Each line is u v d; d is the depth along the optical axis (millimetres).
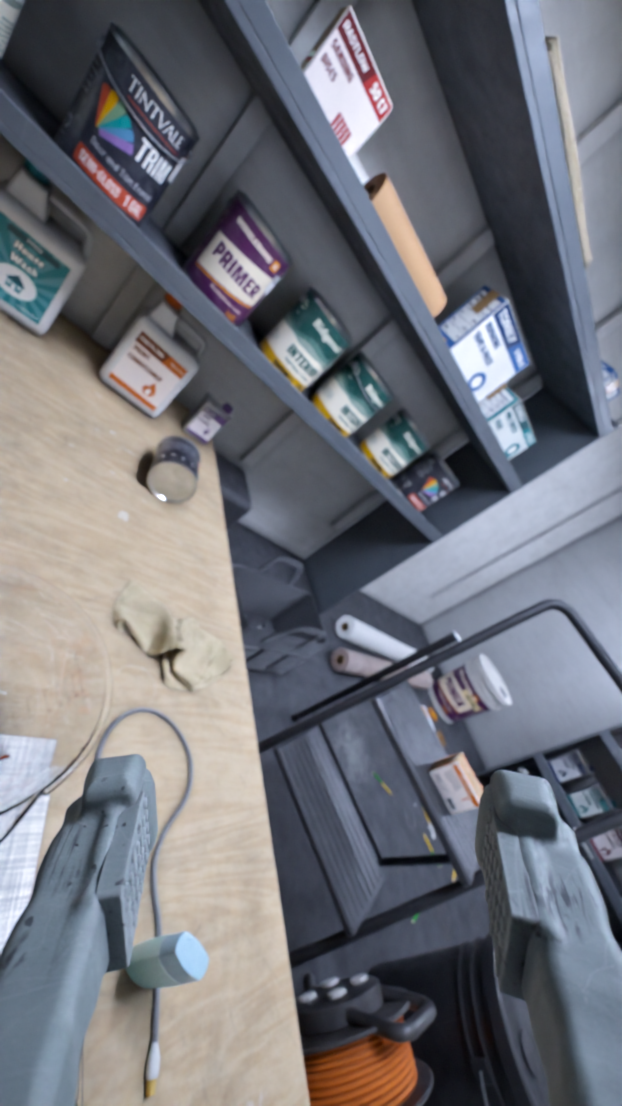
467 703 2327
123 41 610
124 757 118
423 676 2263
